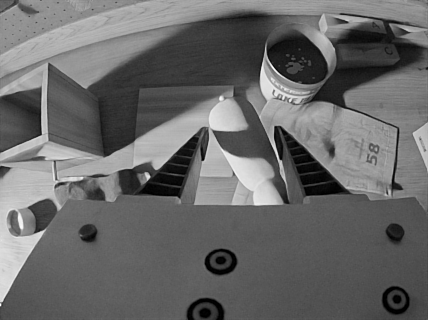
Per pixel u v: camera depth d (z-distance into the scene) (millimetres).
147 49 487
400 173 419
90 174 461
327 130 436
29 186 469
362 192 421
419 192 410
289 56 383
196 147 152
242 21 481
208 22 486
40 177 469
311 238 64
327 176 118
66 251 63
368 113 439
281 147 154
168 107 454
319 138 430
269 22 477
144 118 455
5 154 299
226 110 167
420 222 62
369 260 55
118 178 415
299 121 442
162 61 481
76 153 385
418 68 441
